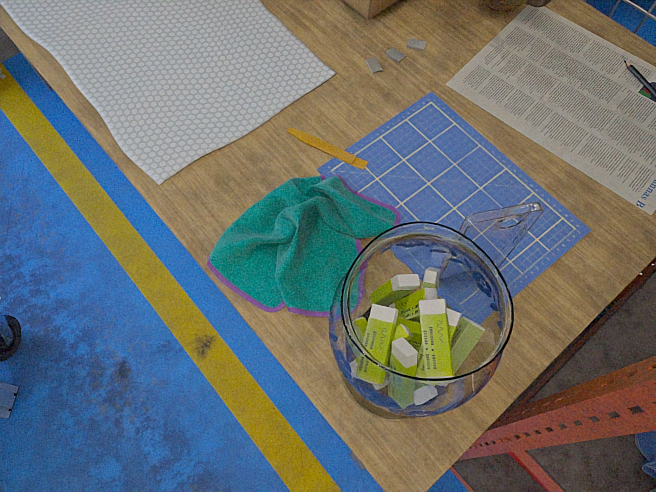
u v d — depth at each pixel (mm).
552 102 754
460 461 1204
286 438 1356
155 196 688
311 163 711
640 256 651
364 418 568
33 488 1309
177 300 1518
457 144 721
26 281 1545
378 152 715
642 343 796
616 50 796
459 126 734
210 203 684
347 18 828
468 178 697
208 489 1306
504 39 807
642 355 788
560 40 805
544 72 778
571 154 715
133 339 1469
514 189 689
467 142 722
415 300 466
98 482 1314
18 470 1327
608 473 719
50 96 1843
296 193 649
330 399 576
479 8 837
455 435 560
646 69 780
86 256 1579
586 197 687
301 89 762
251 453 1341
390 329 428
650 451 702
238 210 679
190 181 698
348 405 574
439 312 426
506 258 646
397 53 790
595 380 537
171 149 716
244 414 1382
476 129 735
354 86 769
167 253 1583
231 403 1394
